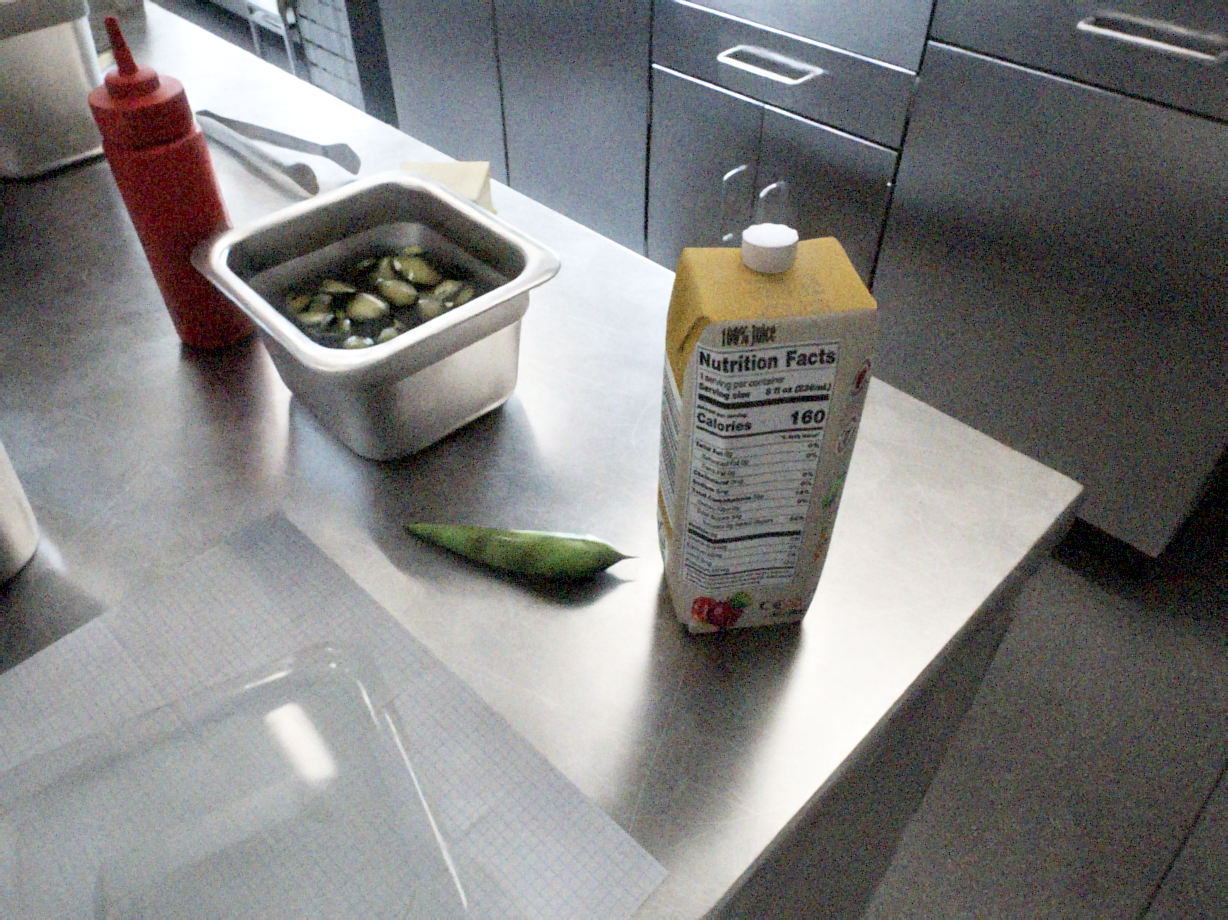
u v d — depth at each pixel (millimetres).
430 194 589
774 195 1624
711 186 1722
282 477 543
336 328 530
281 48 3348
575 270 705
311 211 575
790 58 1463
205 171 566
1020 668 1434
